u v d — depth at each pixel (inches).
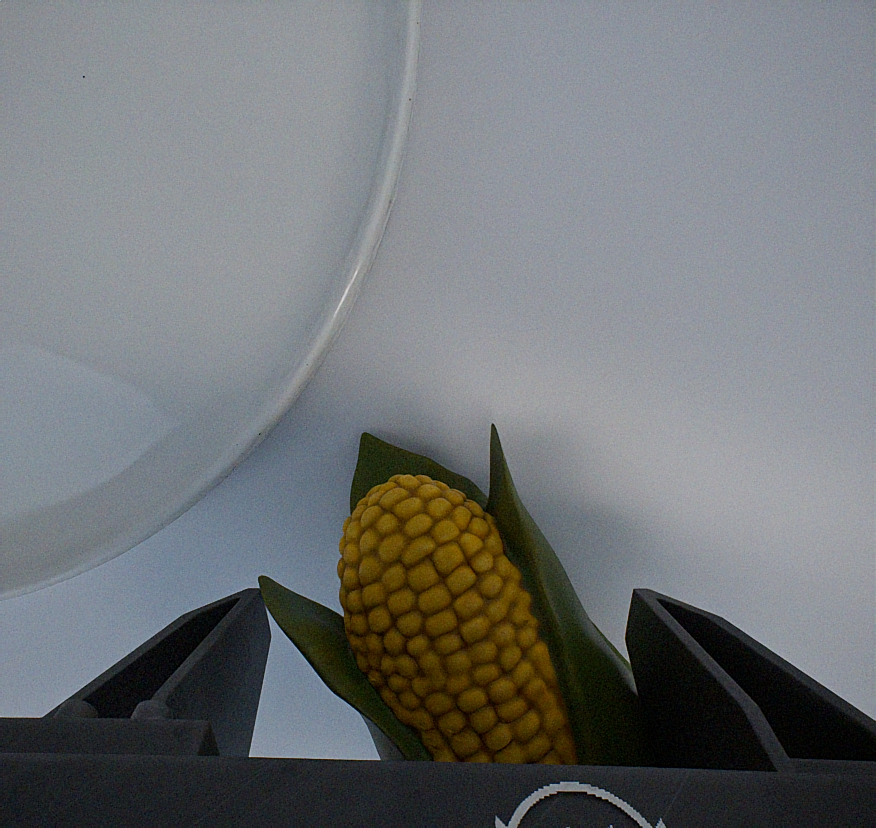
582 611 4.26
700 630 3.82
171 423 5.48
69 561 5.04
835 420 5.22
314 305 5.03
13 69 5.31
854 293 5.10
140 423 5.52
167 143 5.22
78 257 5.43
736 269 5.18
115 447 5.57
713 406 5.32
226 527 5.96
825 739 3.23
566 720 3.64
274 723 6.14
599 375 5.40
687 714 3.35
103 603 6.20
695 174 5.13
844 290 5.10
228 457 4.71
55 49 5.25
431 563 3.87
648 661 3.97
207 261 5.29
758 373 5.25
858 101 4.94
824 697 3.18
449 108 5.29
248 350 5.31
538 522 5.61
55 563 5.12
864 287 5.08
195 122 5.17
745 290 5.19
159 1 5.10
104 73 5.22
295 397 4.75
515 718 3.59
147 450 5.53
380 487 4.52
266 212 5.18
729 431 5.33
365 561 4.00
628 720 3.87
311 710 6.08
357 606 4.01
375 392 5.64
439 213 5.40
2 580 5.19
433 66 5.27
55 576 4.99
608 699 3.82
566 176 5.25
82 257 5.42
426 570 3.83
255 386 5.23
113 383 5.51
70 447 5.62
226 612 4.24
